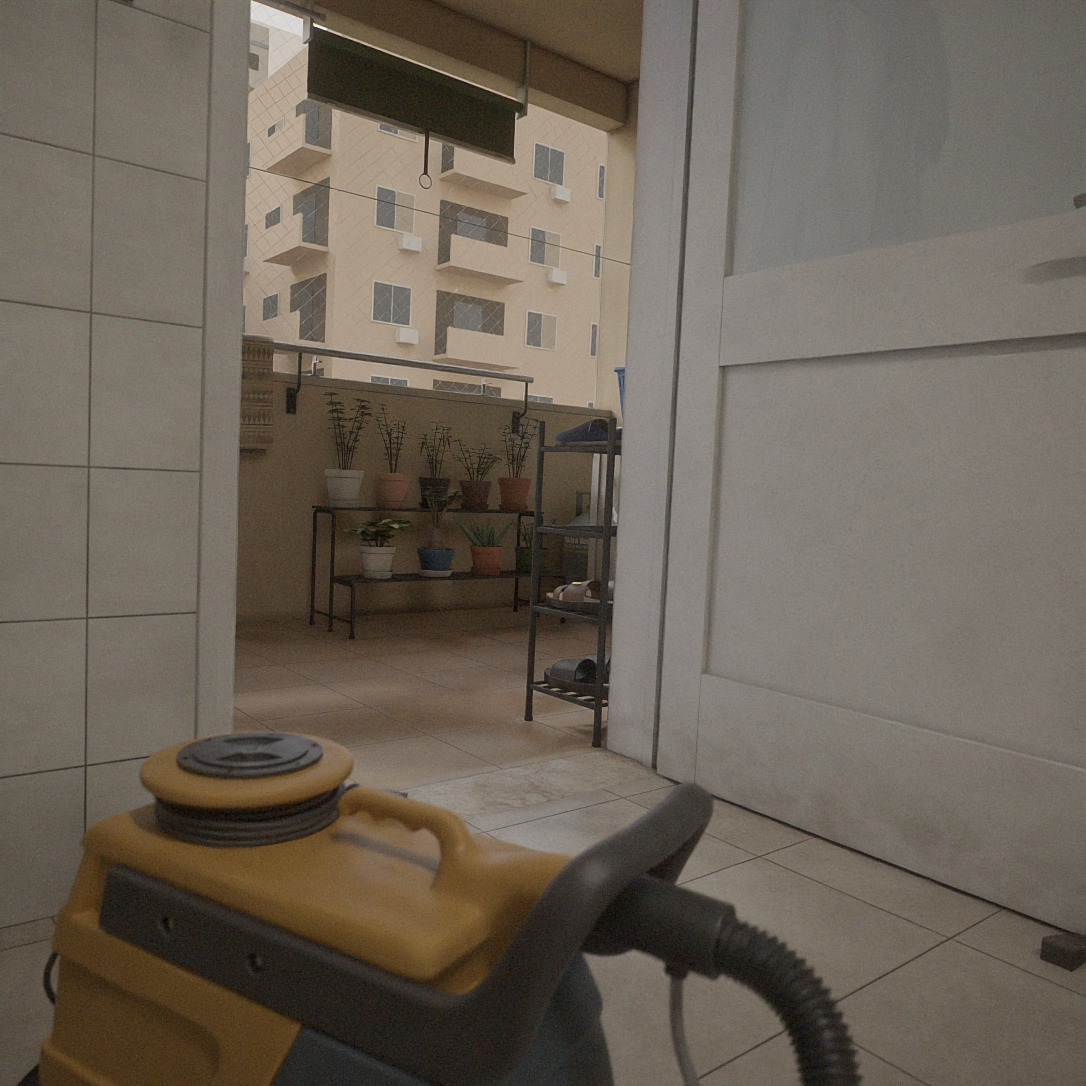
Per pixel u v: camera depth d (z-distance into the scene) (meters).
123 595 1.225
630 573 2.029
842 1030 0.458
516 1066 0.476
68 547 1.178
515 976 0.468
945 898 1.383
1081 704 1.273
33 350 1.135
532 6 3.882
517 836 1.553
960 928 1.287
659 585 1.943
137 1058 0.637
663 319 1.945
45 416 1.149
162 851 0.634
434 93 3.969
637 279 2.006
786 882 1.416
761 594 1.709
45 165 1.126
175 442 1.251
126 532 1.221
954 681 1.418
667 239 1.934
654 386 1.967
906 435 1.478
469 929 0.549
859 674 1.548
